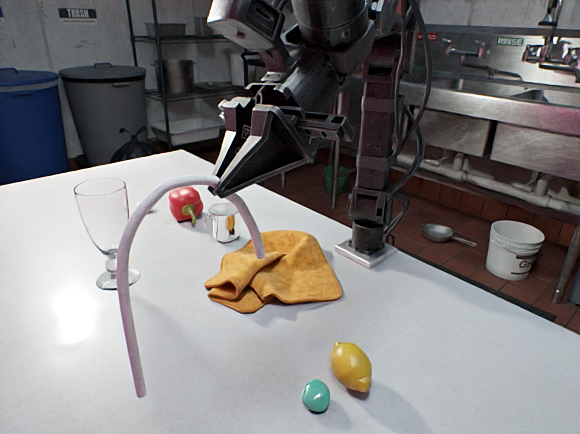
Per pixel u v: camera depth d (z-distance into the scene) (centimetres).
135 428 47.8
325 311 67.6
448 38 261.3
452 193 295.9
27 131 256.9
